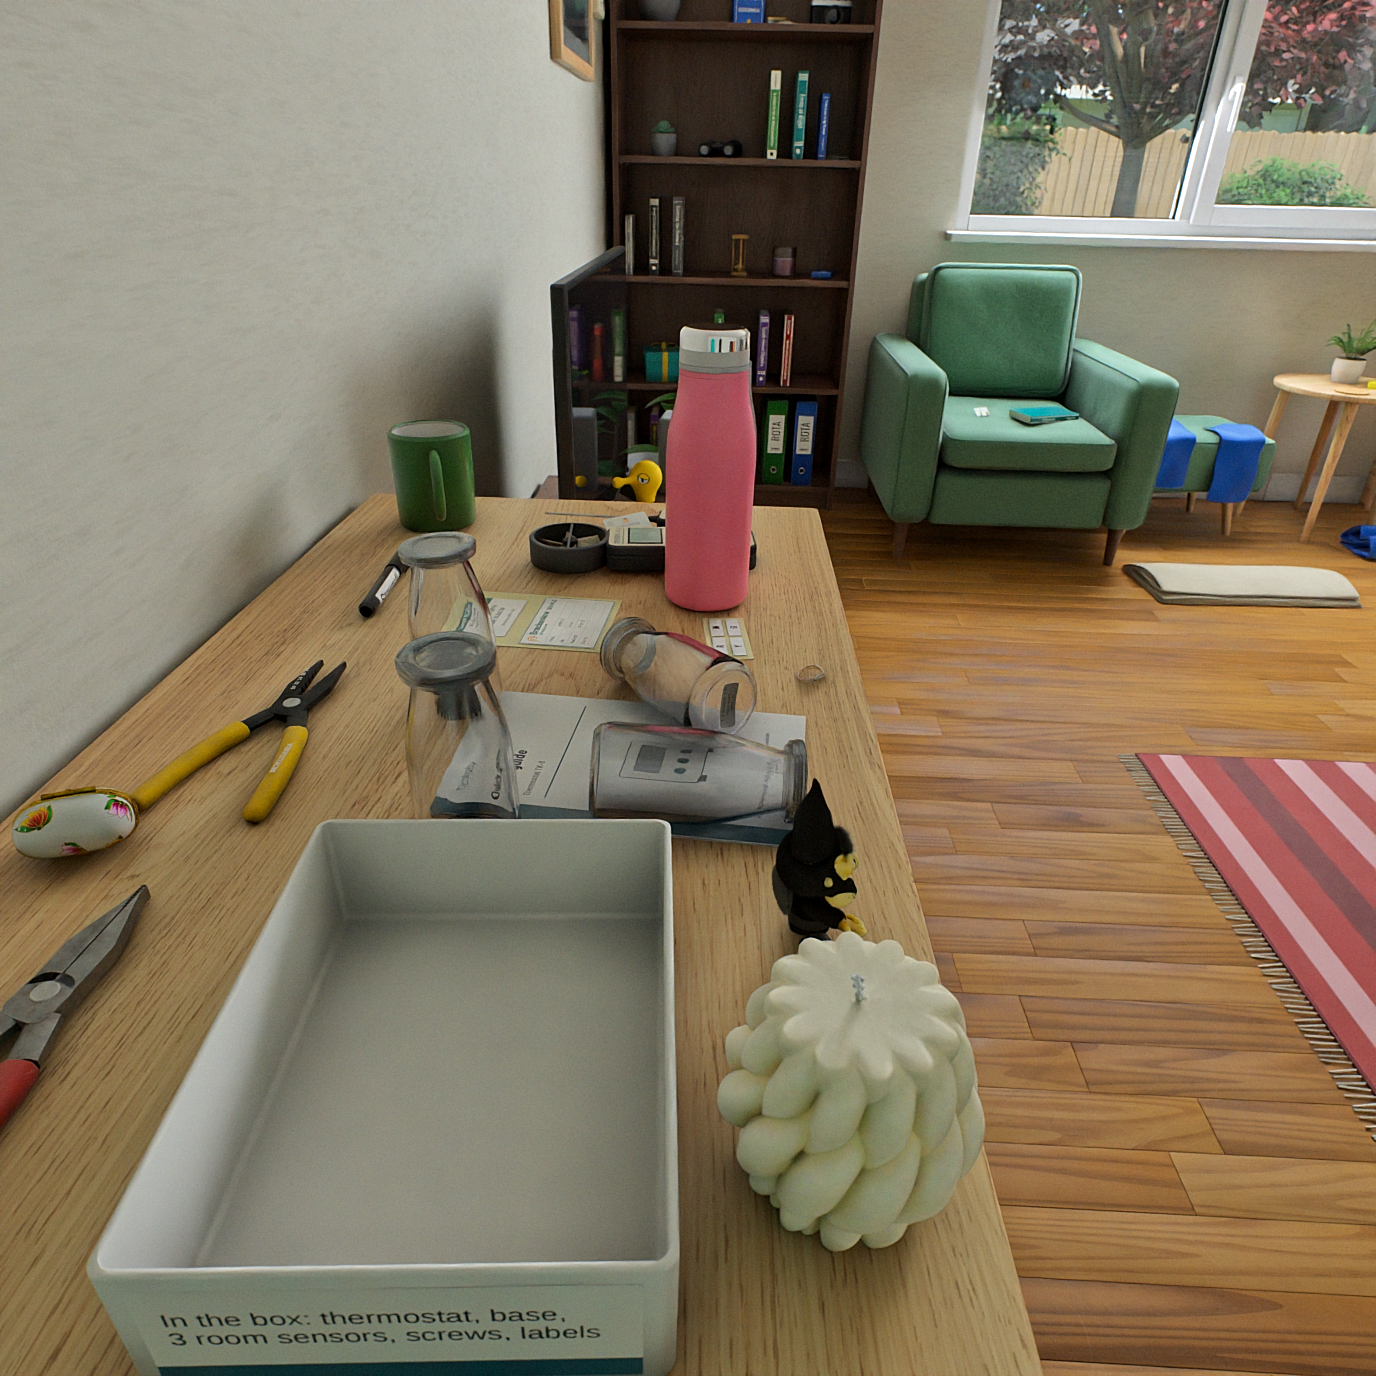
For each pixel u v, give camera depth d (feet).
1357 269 10.634
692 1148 1.131
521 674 2.190
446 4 4.208
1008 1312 0.974
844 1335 0.951
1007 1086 4.120
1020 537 10.527
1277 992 4.634
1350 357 10.394
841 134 10.114
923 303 10.347
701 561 2.435
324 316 3.055
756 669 2.236
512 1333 0.857
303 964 1.287
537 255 6.434
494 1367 0.886
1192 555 10.127
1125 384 9.015
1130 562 9.898
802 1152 0.955
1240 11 9.597
